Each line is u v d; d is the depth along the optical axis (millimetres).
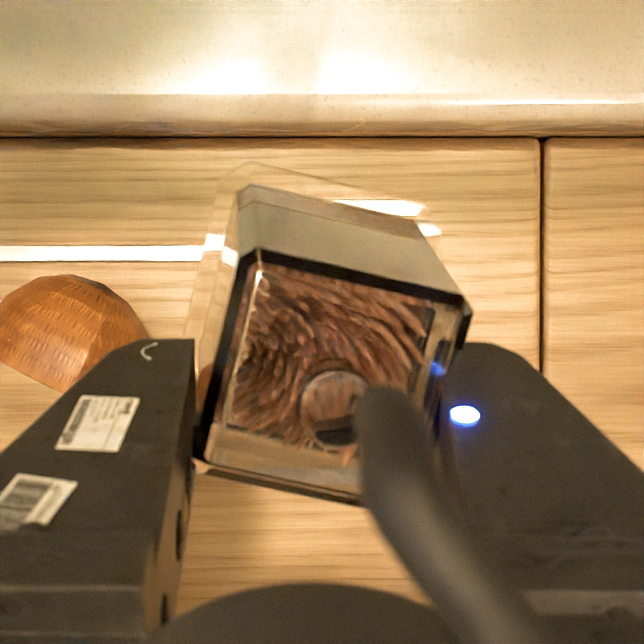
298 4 435
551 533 205
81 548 189
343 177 487
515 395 242
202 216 487
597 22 435
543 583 183
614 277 487
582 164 486
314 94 436
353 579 491
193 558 491
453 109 437
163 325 489
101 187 487
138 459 222
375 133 479
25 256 487
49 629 184
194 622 166
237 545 491
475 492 214
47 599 182
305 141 487
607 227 487
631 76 435
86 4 435
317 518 491
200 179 487
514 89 435
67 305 441
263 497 490
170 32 435
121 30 436
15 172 487
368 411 104
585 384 489
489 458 223
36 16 436
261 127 459
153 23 435
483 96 436
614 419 489
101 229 488
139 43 436
